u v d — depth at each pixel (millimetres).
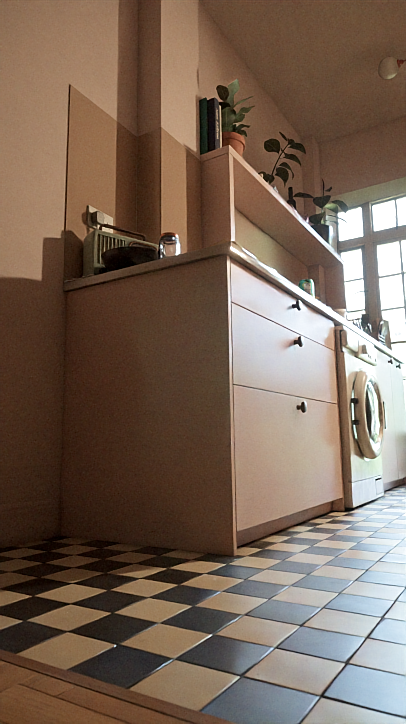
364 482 2445
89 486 1695
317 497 1978
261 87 3635
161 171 2245
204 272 1560
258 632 825
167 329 1607
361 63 3444
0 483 1570
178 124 2418
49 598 1024
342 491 2256
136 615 916
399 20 3096
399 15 3060
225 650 755
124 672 687
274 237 3512
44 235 1820
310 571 1210
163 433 1562
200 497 1463
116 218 2167
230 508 1408
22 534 1604
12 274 1685
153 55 2372
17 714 583
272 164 3672
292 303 1952
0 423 1590
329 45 3284
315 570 1225
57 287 1849
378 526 1840
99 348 1753
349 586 1081
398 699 605
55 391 1793
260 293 1706
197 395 1514
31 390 1705
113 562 1333
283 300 1876
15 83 1775
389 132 4051
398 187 4104
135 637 811
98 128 2123
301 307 1941
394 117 4023
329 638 796
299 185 4140
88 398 1750
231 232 2416
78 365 1797
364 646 763
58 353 1822
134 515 1580
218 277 1530
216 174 2503
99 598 1021
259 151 3487
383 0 2954
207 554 1412
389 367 3366
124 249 1713
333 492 2147
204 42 2941
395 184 4056
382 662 707
